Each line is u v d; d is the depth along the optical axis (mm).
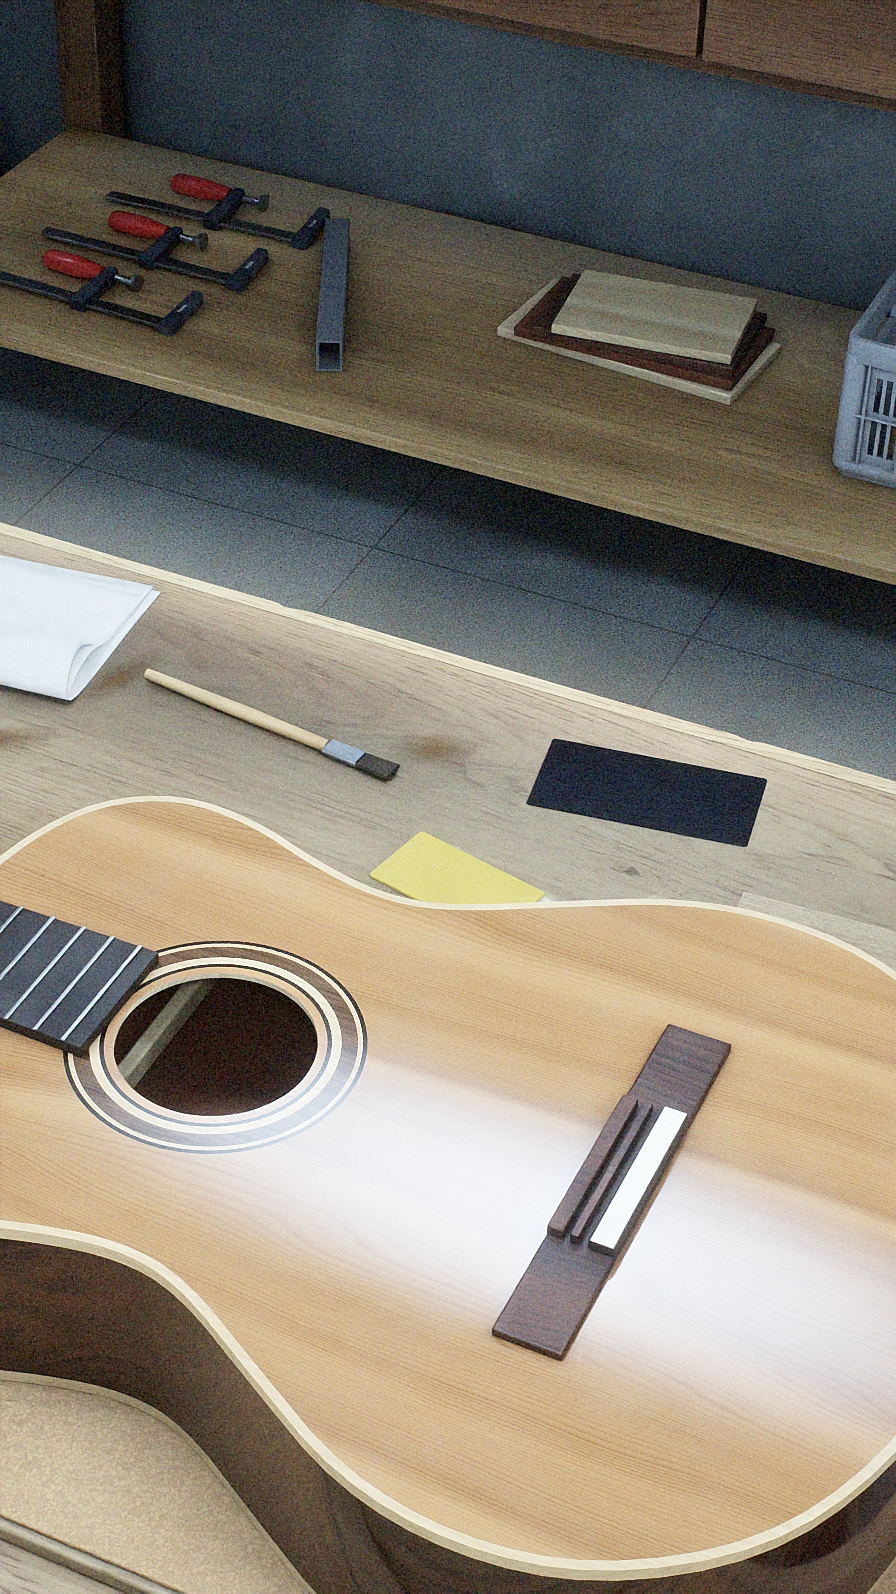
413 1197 1064
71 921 1185
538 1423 979
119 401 3380
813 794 1439
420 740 1467
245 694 1496
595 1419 981
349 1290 1026
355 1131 1091
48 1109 1096
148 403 3378
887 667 2976
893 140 3142
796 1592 976
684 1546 939
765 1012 1152
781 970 1173
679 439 2960
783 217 3261
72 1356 1088
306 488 3233
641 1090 1108
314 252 3279
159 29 3490
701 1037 1133
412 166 3445
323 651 1530
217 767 1445
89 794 1424
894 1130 1099
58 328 3118
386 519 3184
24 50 3601
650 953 1179
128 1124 1090
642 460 2924
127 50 3530
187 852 1224
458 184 3431
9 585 1562
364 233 3321
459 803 1426
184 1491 1065
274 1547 1042
